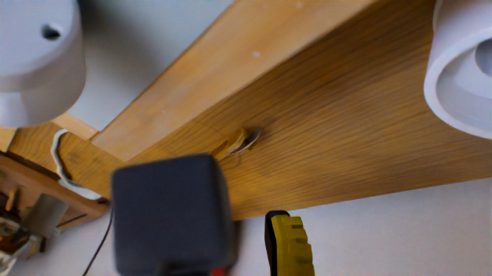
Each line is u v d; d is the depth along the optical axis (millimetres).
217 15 110
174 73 139
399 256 331
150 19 120
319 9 98
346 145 296
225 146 350
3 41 103
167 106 159
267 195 417
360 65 227
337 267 377
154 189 88
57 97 120
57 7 110
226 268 530
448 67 174
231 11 107
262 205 444
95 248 1144
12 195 1218
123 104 169
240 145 315
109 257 987
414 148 273
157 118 170
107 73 153
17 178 1116
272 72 255
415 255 321
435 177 294
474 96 181
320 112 273
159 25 121
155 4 114
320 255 403
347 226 394
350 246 378
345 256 376
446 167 280
